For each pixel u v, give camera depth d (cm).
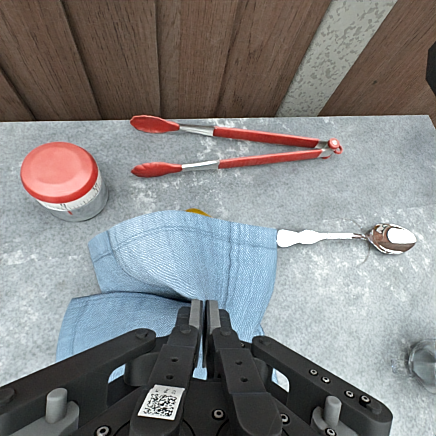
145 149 33.4
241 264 22.6
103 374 9.6
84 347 20.3
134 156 32.8
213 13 34.8
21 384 8.1
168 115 50.9
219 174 34.6
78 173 24.3
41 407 7.9
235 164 33.9
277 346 12.2
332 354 30.3
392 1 38.0
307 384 10.2
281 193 35.8
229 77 45.6
